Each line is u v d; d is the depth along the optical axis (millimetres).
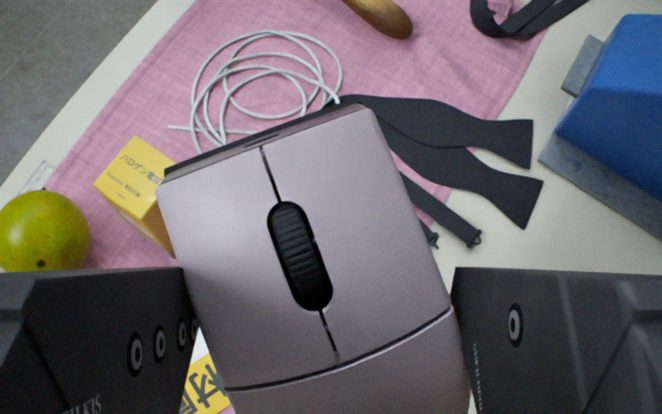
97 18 1392
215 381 390
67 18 1391
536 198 433
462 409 152
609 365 66
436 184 434
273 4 472
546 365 86
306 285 127
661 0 497
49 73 1346
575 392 75
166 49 457
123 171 333
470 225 420
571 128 427
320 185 125
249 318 129
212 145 436
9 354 56
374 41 465
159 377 112
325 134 126
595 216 434
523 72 464
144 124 439
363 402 136
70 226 361
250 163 125
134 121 439
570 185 439
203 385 389
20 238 342
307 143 125
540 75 465
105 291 84
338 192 126
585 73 414
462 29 472
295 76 454
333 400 135
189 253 129
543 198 436
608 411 66
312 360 130
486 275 121
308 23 468
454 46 467
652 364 56
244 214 126
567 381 78
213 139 433
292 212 125
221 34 462
